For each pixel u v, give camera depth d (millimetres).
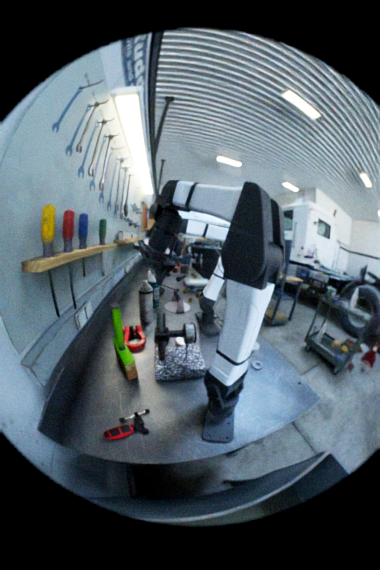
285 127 2508
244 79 1092
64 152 169
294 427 611
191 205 259
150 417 235
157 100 2026
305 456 293
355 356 1203
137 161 829
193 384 356
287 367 411
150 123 914
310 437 450
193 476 323
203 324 672
